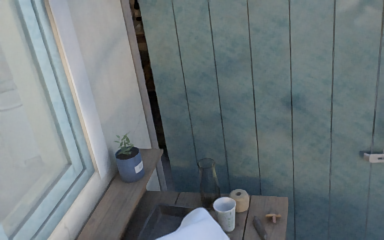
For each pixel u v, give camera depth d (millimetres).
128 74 1760
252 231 1579
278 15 1523
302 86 1621
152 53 1810
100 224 1391
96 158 1485
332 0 1428
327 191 1814
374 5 1387
